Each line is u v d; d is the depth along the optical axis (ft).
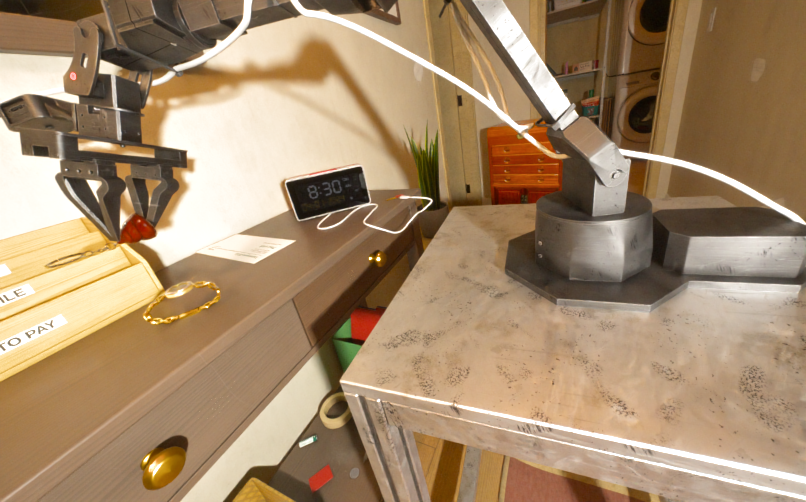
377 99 4.016
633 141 11.503
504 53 0.966
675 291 0.984
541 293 1.099
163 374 0.947
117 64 1.064
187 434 1.049
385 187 4.264
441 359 0.906
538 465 2.759
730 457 0.571
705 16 5.793
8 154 1.332
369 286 2.059
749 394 0.671
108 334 1.223
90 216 1.036
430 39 5.483
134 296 1.374
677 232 1.030
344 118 3.410
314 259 1.584
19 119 1.018
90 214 1.032
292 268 1.524
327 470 2.509
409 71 4.845
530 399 0.743
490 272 1.310
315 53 2.981
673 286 0.995
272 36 2.532
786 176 3.624
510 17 0.889
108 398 0.889
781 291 0.931
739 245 0.955
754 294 0.943
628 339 0.862
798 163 3.449
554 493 2.555
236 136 2.272
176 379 0.961
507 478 2.704
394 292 4.587
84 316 1.230
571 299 1.017
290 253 1.717
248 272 1.567
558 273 1.164
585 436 0.655
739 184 0.971
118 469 0.884
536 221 1.229
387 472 1.083
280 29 2.602
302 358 1.532
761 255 0.946
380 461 1.036
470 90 1.068
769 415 0.626
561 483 2.612
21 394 0.969
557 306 1.039
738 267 0.982
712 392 0.688
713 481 0.600
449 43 7.835
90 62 0.969
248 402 1.258
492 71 1.157
